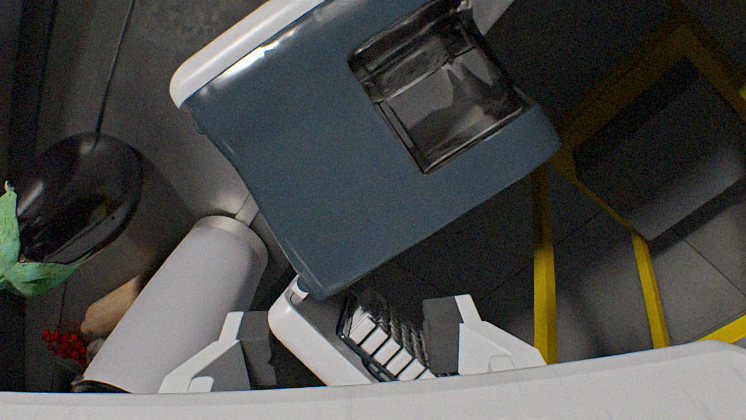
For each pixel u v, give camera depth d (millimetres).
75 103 383
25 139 458
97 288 558
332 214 135
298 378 2262
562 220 1376
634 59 923
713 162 891
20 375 924
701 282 1391
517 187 1344
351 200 134
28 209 306
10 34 319
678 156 905
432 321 145
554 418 95
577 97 1141
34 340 718
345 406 104
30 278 302
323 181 135
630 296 1494
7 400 107
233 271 388
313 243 137
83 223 330
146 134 387
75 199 326
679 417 91
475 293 1642
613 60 1061
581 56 1076
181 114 367
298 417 102
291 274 1794
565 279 1513
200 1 304
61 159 335
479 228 1465
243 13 304
